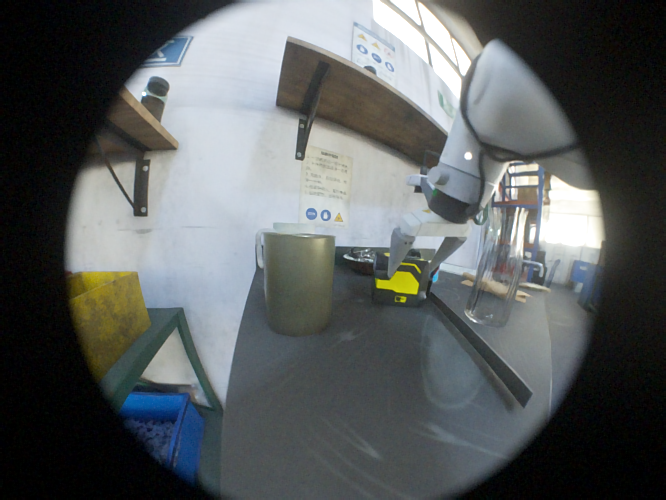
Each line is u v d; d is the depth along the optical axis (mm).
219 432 363
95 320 104
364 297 309
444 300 301
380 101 360
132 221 273
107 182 206
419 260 257
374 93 332
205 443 300
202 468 212
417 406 90
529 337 141
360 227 628
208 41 216
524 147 53
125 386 108
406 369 131
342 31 385
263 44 299
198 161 336
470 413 73
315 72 269
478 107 57
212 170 361
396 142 574
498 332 170
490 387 90
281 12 263
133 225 277
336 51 410
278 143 428
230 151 371
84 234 186
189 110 280
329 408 92
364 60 465
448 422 72
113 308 147
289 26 302
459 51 1050
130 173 242
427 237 862
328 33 368
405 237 185
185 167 323
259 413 80
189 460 199
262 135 400
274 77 359
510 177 1945
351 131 526
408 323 216
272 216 470
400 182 684
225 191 392
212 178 367
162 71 190
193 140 313
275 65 345
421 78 635
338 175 540
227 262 432
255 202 438
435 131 446
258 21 251
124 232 264
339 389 110
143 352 176
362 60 461
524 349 122
